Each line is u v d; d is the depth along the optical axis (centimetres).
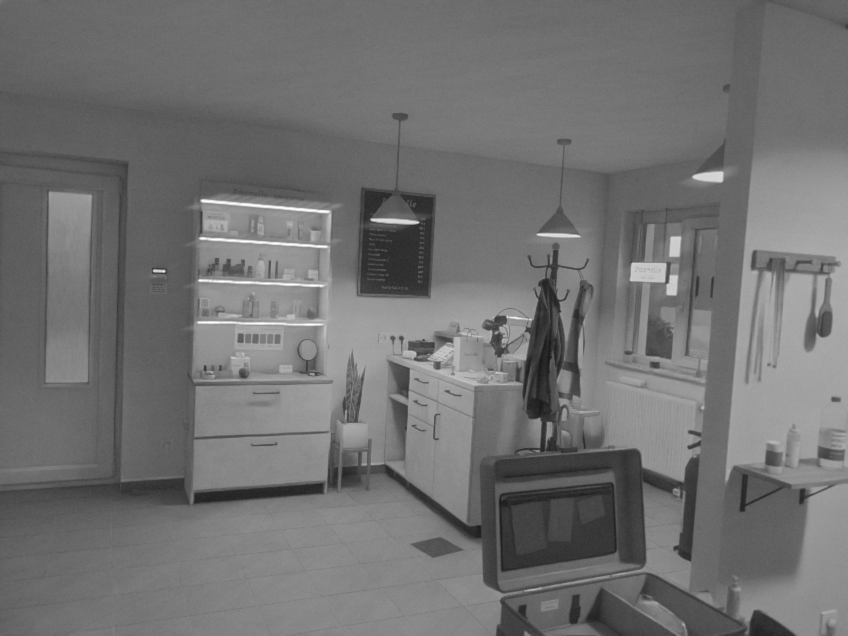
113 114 447.3
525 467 214.9
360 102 400.5
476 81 344.7
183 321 475.3
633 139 461.4
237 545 389.1
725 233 244.3
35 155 449.0
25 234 450.2
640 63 303.1
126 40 309.8
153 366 469.8
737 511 246.0
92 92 411.4
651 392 539.2
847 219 256.7
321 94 386.9
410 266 539.4
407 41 290.8
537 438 430.5
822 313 248.0
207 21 279.7
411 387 492.8
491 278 570.5
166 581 340.7
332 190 510.1
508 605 193.7
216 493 459.2
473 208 558.4
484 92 364.4
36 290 455.4
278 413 465.7
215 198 452.0
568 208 595.5
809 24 240.4
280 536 405.5
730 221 242.4
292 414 469.7
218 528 412.5
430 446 462.3
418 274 542.7
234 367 476.8
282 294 499.4
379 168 523.4
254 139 484.4
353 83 360.6
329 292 488.5
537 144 495.9
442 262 551.2
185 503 452.1
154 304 466.8
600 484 226.2
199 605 318.7
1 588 324.7
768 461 234.0
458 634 305.4
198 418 444.8
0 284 446.8
